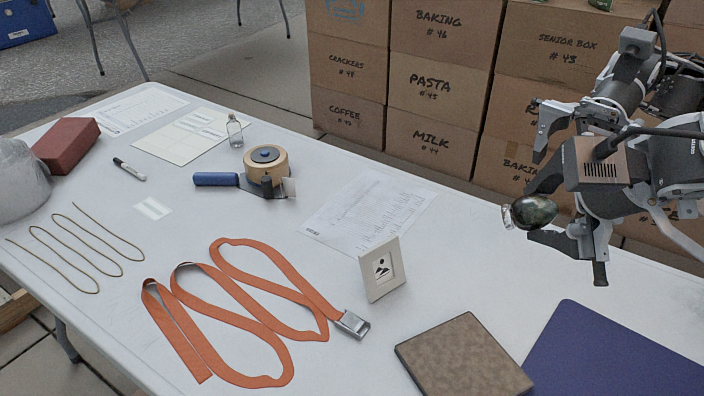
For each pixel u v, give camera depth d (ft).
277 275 3.005
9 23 12.998
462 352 2.485
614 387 2.356
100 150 4.254
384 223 3.389
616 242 6.621
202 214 3.506
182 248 3.218
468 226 3.354
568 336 2.597
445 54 6.814
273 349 2.571
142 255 3.169
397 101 7.775
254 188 3.743
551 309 2.759
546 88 6.235
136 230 3.374
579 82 5.948
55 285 2.967
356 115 8.460
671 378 2.391
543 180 1.687
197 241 3.271
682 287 2.878
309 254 3.152
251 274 3.016
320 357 2.527
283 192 3.690
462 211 3.488
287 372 2.456
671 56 1.895
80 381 5.043
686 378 2.390
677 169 1.128
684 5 4.944
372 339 2.612
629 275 2.961
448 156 7.769
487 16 6.174
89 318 2.763
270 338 2.625
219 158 4.118
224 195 3.689
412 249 3.176
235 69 11.799
